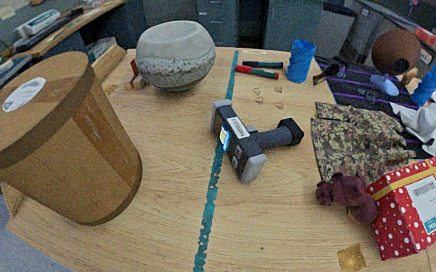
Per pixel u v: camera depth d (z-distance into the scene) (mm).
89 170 221
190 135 436
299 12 1708
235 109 490
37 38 1105
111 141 259
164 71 410
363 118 455
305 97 522
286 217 310
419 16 3145
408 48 433
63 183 191
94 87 221
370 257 242
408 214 206
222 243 284
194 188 351
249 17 2348
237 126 351
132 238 284
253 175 338
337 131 419
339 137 406
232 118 363
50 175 172
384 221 245
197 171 375
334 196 277
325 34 2116
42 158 156
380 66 553
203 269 256
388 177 254
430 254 216
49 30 1208
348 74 615
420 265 208
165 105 504
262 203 330
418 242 175
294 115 474
